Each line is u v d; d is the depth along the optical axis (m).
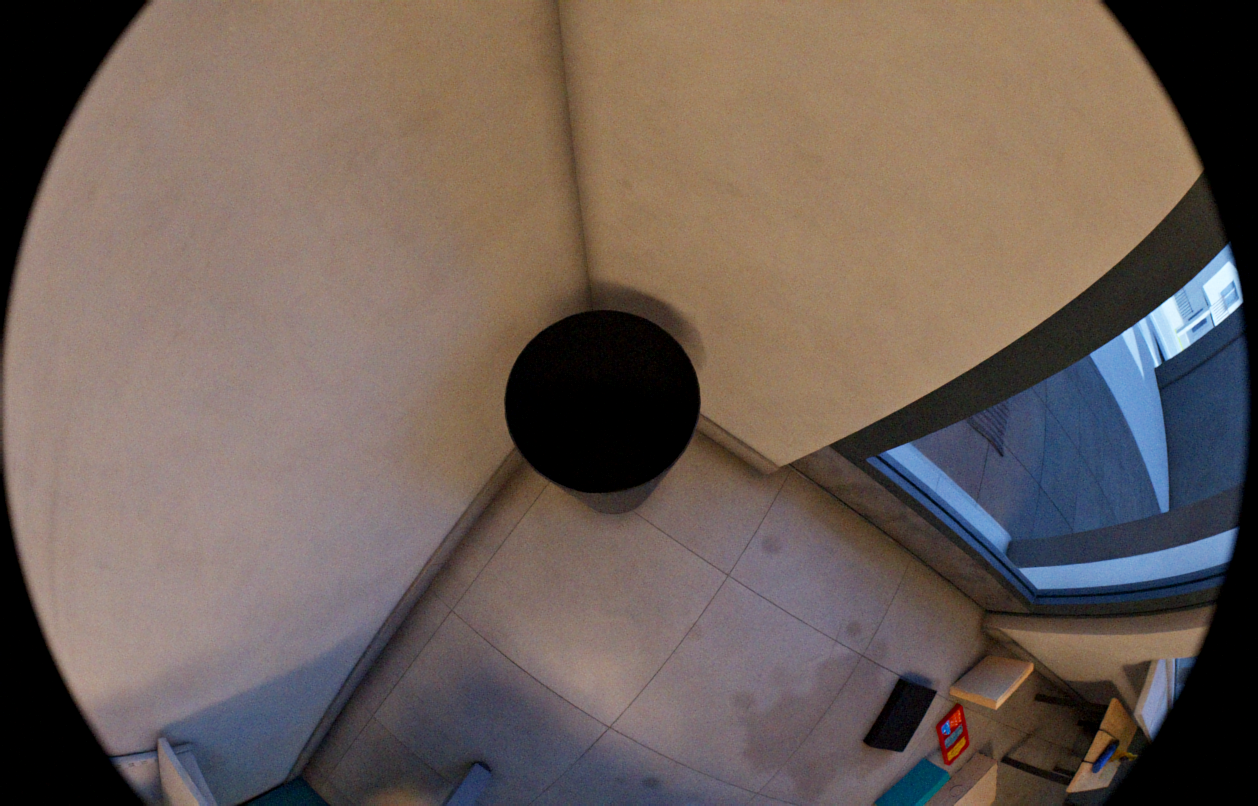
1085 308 0.136
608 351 0.485
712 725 0.611
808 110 0.188
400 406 0.378
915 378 0.317
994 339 0.211
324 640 0.422
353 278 0.237
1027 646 0.493
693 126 0.258
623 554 0.752
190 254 0.101
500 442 0.679
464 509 0.700
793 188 0.254
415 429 0.426
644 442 0.824
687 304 0.495
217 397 0.162
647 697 0.640
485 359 0.483
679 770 0.568
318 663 0.424
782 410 0.557
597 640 0.687
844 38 0.125
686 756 0.582
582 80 0.267
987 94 0.088
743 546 0.756
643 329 0.411
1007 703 0.498
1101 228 0.075
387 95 0.159
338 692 0.534
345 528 0.381
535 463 0.399
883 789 0.475
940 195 0.169
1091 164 0.056
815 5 0.115
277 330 0.194
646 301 0.554
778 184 0.260
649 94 0.250
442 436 0.491
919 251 0.217
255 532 0.238
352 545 0.409
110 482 0.071
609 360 0.511
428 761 0.546
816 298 0.337
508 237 0.375
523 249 0.411
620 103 0.274
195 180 0.080
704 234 0.366
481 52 0.188
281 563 0.286
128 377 0.081
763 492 0.796
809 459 0.719
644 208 0.386
